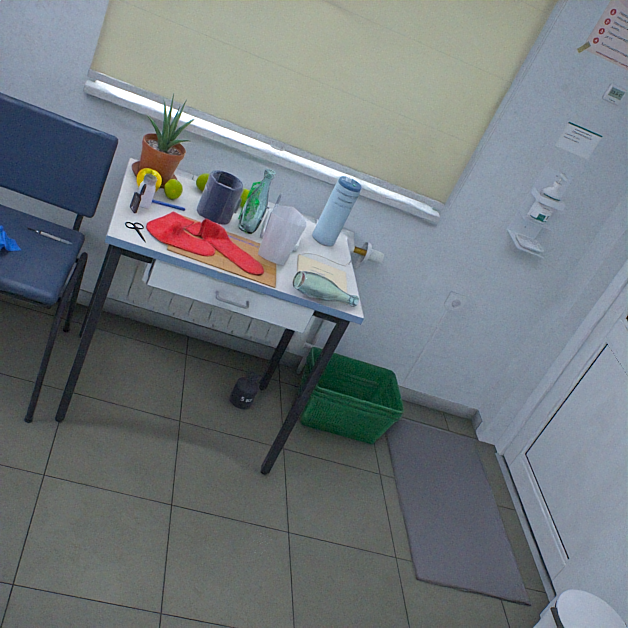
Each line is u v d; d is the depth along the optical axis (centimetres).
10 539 224.6
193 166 295.4
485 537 309.2
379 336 344.1
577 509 303.8
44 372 255.0
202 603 233.6
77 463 256.3
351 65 278.0
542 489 327.6
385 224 314.8
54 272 250.8
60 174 264.0
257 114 284.7
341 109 286.2
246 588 244.4
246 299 244.9
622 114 297.6
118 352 308.5
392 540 287.5
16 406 265.1
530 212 311.2
